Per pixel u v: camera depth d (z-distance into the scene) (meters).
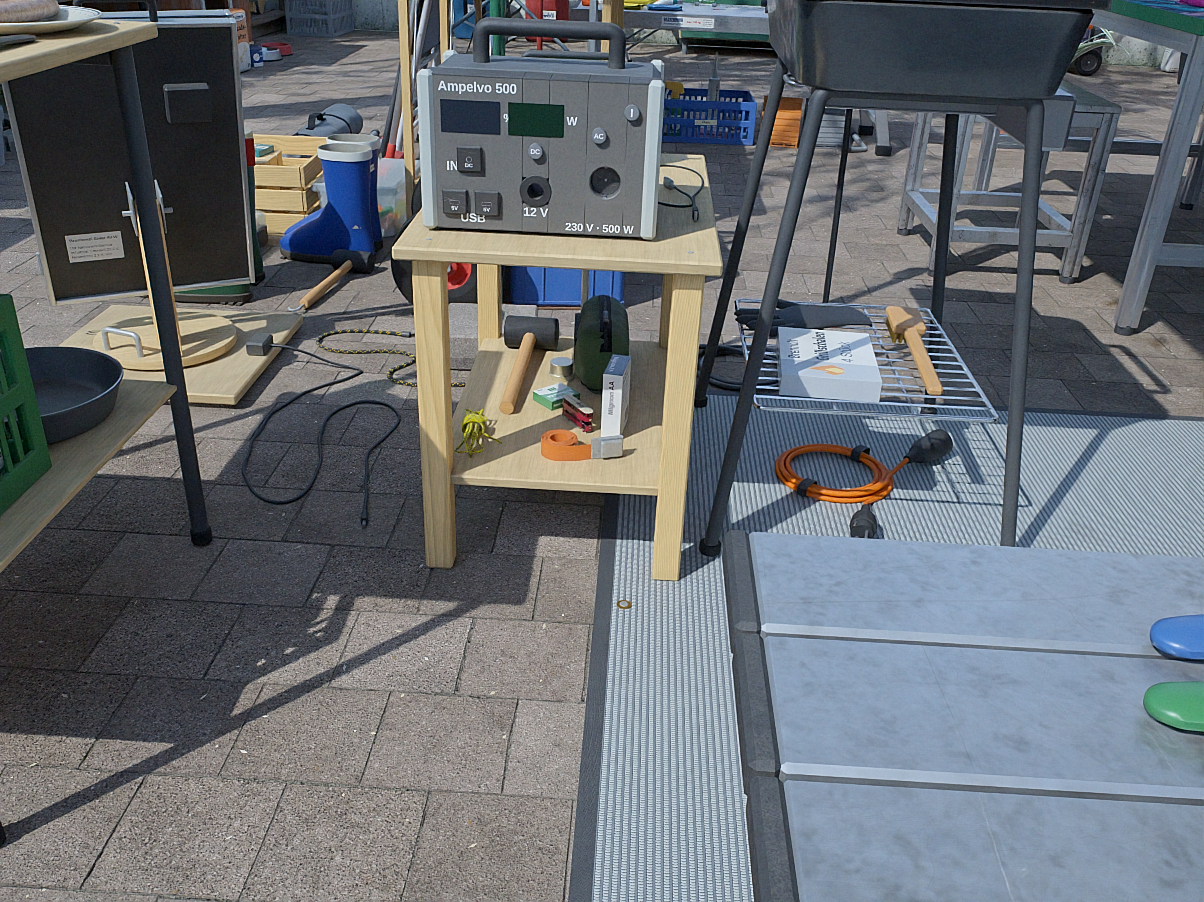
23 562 1.575
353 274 2.771
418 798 1.201
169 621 1.466
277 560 1.605
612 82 1.312
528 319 1.939
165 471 1.829
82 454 1.317
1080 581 0.361
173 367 1.493
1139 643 0.331
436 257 1.350
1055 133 1.446
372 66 5.828
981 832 0.262
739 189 3.725
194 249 2.202
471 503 1.775
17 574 1.548
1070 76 6.544
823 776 0.279
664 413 1.463
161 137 2.026
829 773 0.279
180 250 2.190
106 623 1.456
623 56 1.400
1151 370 2.404
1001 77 1.355
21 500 1.217
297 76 5.446
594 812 1.188
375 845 1.140
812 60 1.365
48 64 1.088
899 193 3.765
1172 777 0.281
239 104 2.040
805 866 0.250
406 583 1.566
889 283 2.876
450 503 1.547
